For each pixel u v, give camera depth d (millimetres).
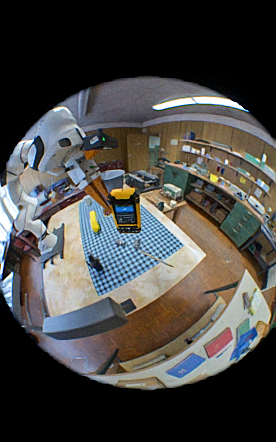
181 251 541
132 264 483
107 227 645
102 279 416
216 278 1132
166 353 383
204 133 1157
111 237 590
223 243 1566
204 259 1360
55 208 1064
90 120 1063
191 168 1922
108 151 2824
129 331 698
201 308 869
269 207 754
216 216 1853
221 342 152
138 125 2338
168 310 900
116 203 217
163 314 867
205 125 942
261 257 991
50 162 64
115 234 607
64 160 99
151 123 2017
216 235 1699
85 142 73
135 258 506
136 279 433
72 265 441
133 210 236
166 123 1663
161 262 496
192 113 838
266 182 607
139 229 292
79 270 429
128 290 394
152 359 326
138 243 537
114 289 391
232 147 876
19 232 600
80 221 683
